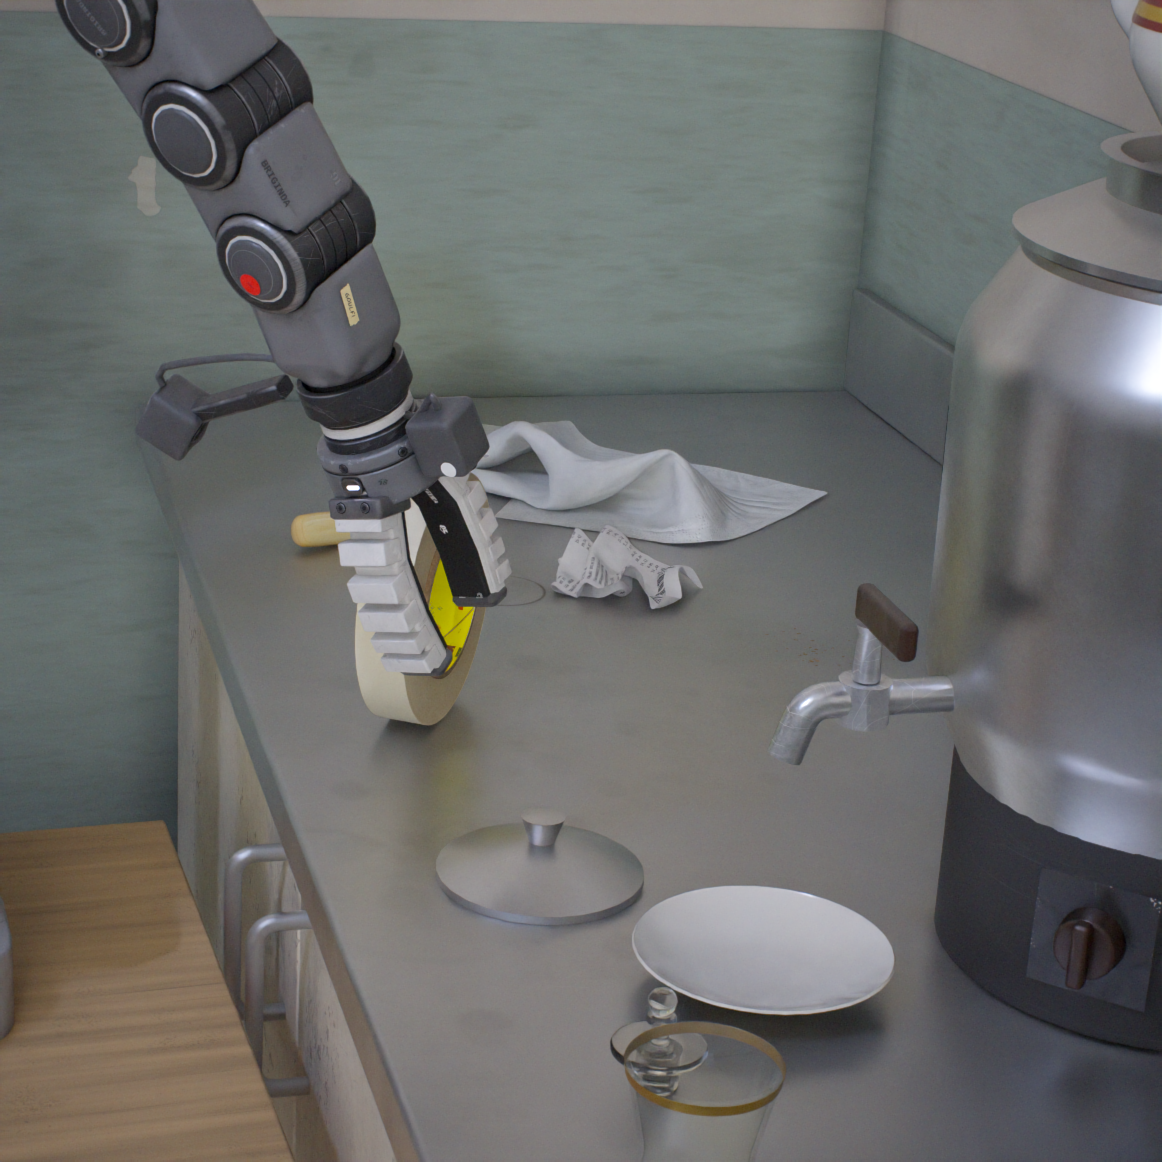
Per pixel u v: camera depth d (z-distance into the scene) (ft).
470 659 4.381
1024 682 3.246
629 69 6.003
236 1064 3.991
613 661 4.571
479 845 3.744
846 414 6.173
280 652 4.517
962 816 3.505
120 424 5.975
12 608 6.062
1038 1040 3.386
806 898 3.618
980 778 3.434
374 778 4.041
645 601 4.870
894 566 5.146
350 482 3.339
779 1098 3.211
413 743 4.179
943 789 4.131
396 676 4.059
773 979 3.474
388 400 3.296
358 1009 3.400
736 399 6.240
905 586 5.038
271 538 5.082
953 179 5.772
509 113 5.963
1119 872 3.291
